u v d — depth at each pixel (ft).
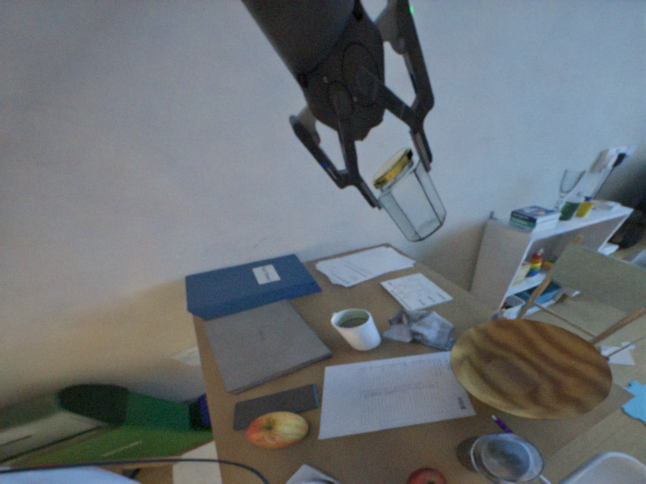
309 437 1.121
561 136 2.524
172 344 2.426
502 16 1.541
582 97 2.266
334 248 2.375
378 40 0.490
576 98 2.246
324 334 1.604
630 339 4.635
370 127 0.626
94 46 1.024
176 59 1.137
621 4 1.789
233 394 1.289
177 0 1.025
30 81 1.022
